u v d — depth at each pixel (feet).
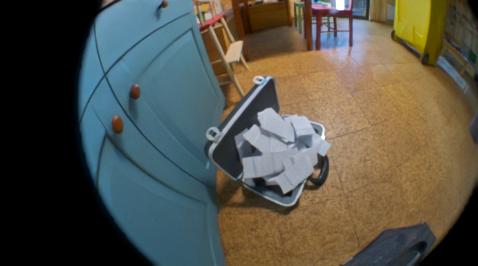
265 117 1.899
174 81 1.232
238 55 2.810
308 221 1.414
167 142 0.953
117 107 0.393
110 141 0.272
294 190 1.634
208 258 0.568
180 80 1.361
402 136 2.074
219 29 3.275
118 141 0.351
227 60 2.713
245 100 1.713
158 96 0.933
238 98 3.321
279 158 1.695
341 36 5.806
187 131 1.363
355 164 1.933
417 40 3.804
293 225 1.391
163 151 0.858
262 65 4.312
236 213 1.531
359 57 4.290
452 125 1.711
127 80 0.512
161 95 0.982
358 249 0.890
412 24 3.792
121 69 0.430
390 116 2.467
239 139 1.643
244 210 1.575
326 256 0.934
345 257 0.843
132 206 0.227
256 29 7.433
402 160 1.740
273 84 2.162
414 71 3.606
